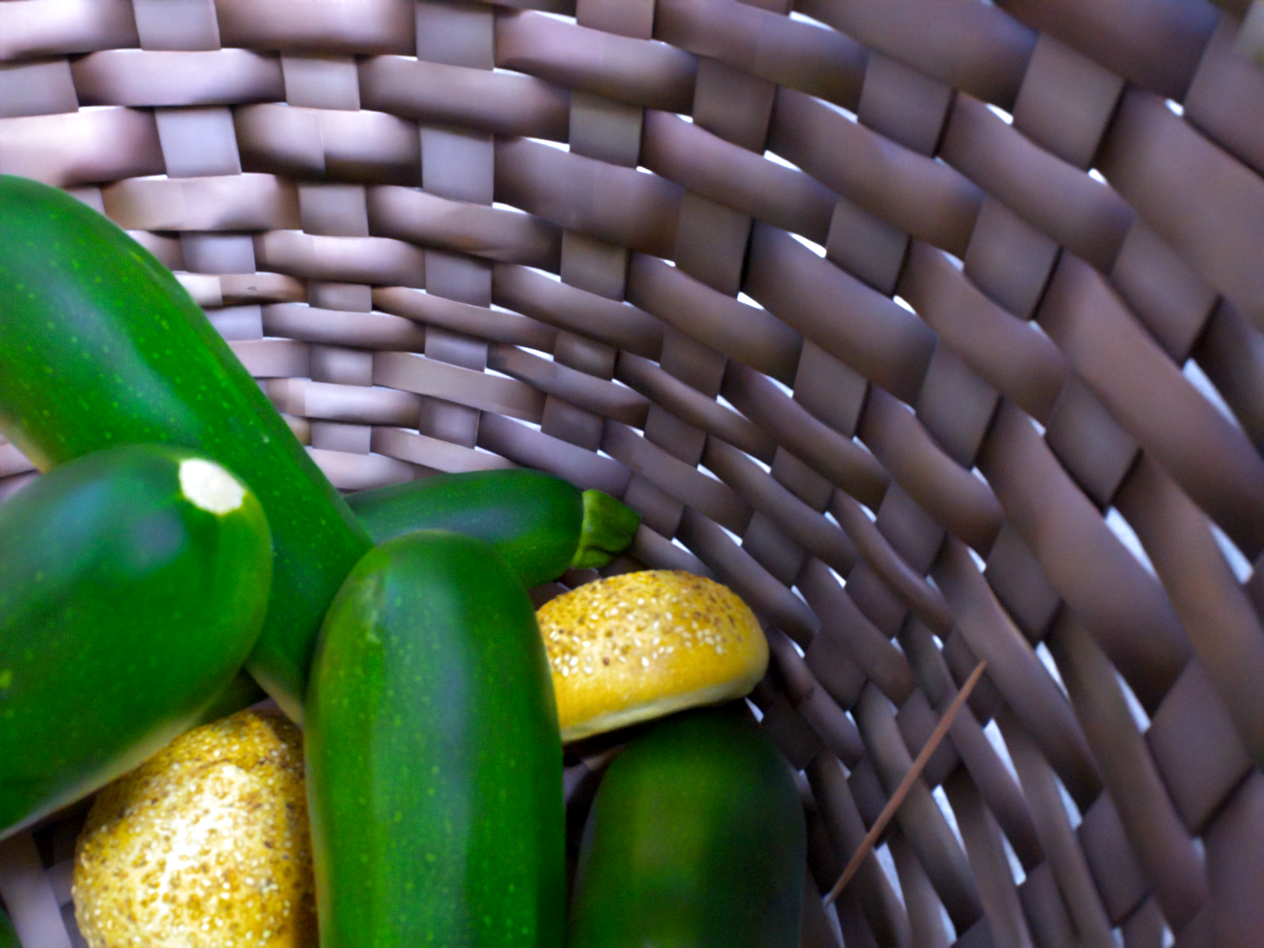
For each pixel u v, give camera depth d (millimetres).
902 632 290
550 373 359
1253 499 187
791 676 315
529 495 325
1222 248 188
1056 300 231
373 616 234
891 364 277
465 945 213
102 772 208
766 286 304
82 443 251
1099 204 217
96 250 254
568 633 278
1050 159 223
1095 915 217
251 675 298
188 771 286
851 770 300
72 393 247
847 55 264
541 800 230
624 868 233
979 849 256
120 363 250
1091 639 228
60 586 190
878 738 289
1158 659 210
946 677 271
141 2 330
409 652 228
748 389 321
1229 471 191
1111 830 219
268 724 301
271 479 264
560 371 357
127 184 358
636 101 306
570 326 349
